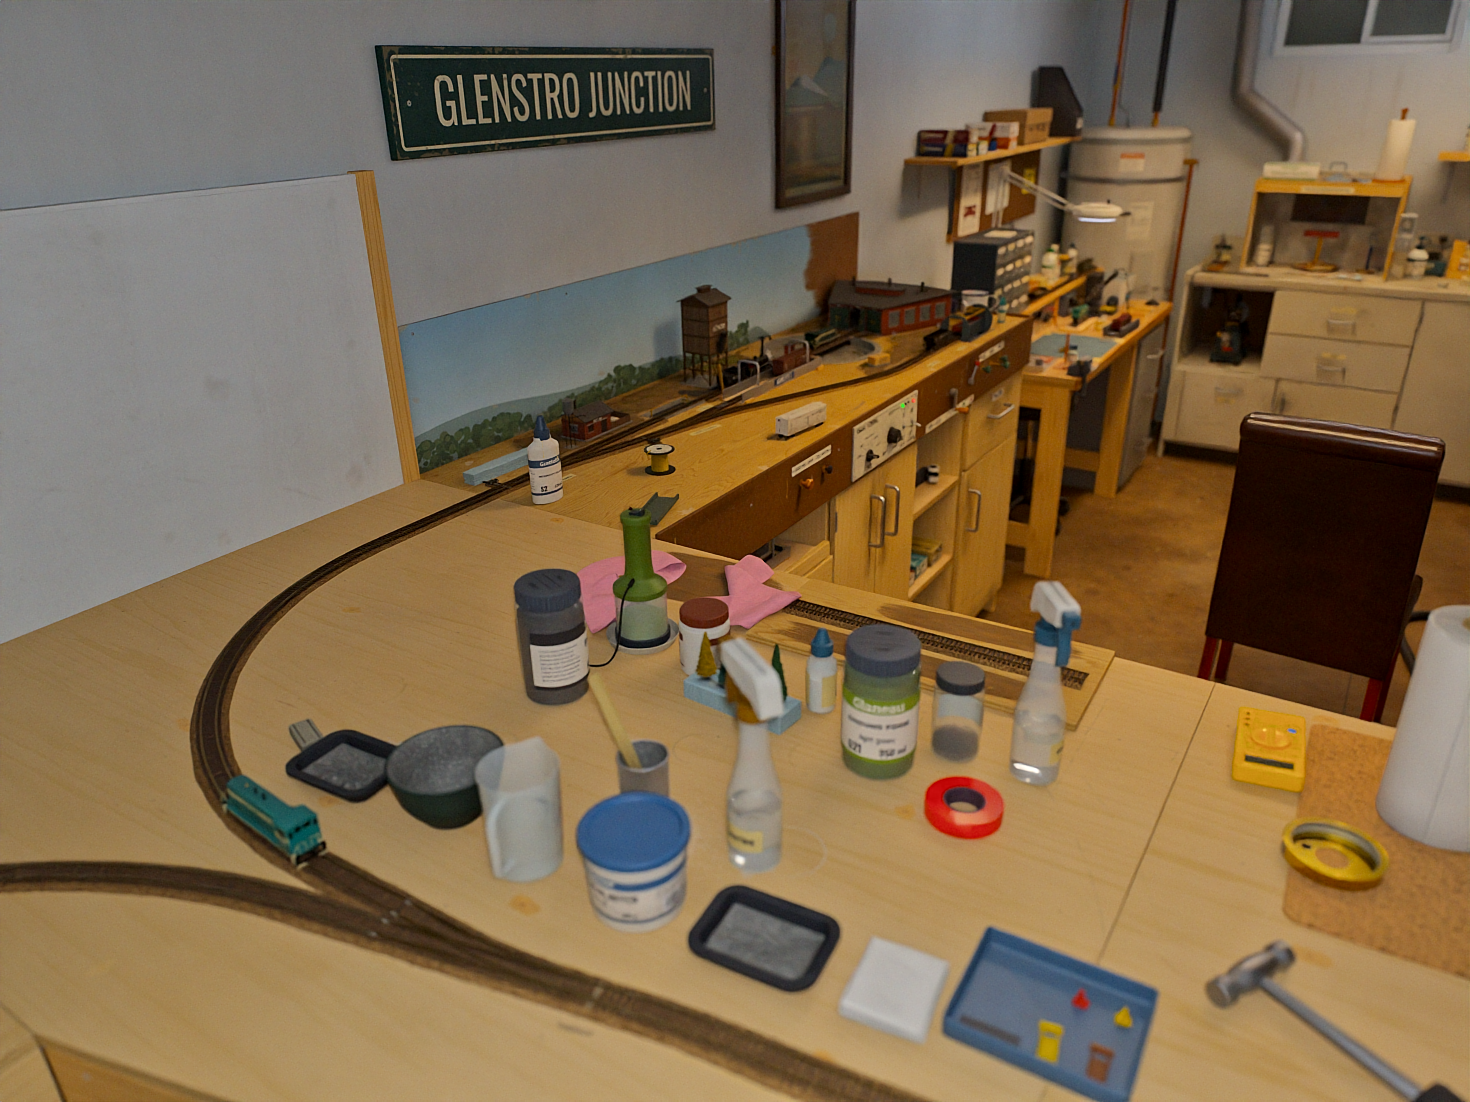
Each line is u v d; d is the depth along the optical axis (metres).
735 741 1.257
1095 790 1.159
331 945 0.973
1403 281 4.533
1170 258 5.075
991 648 1.404
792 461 2.155
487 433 2.259
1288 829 1.066
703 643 1.320
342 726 1.302
